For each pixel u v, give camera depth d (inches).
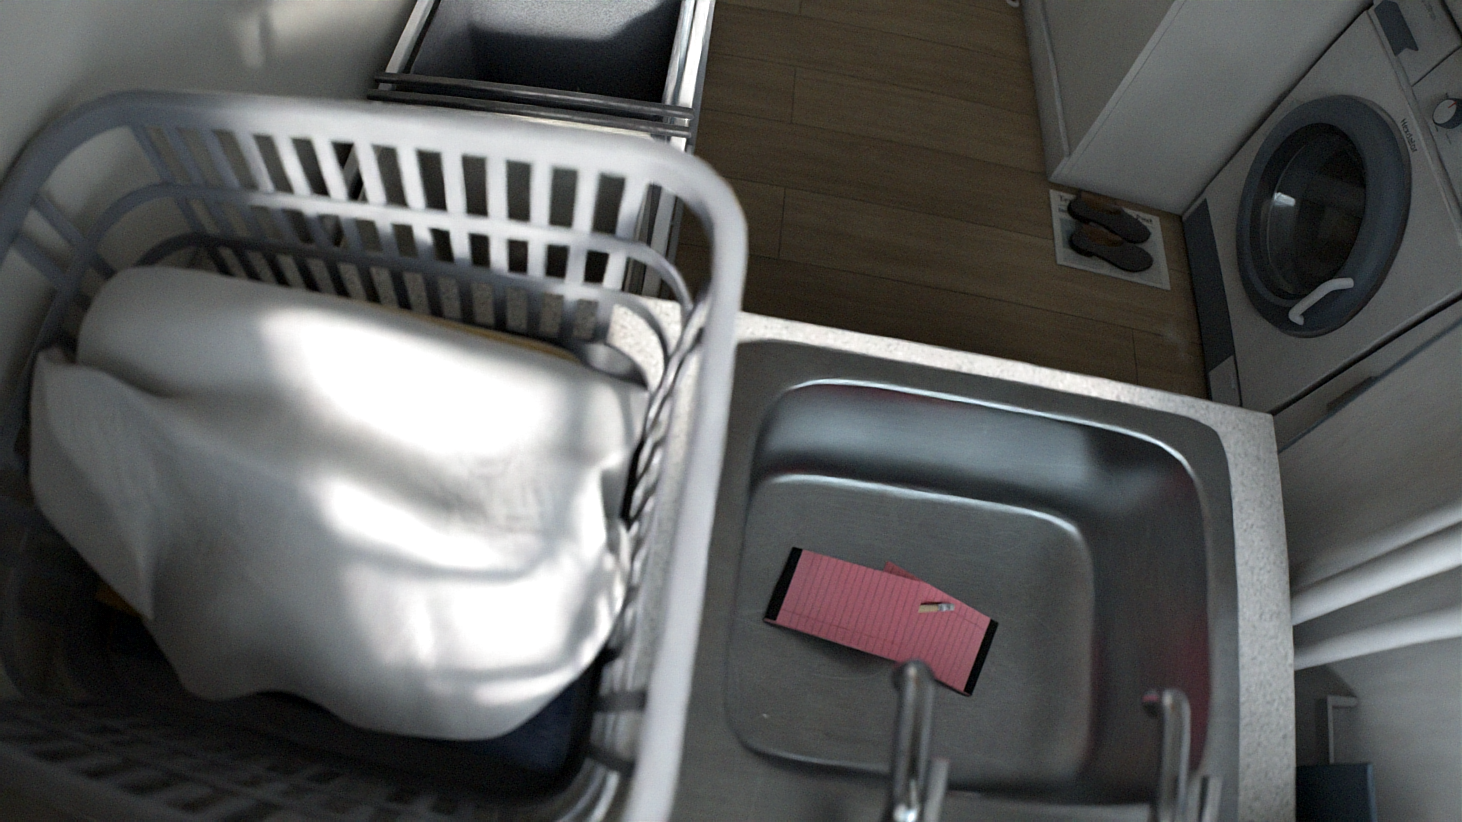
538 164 18.18
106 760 14.39
